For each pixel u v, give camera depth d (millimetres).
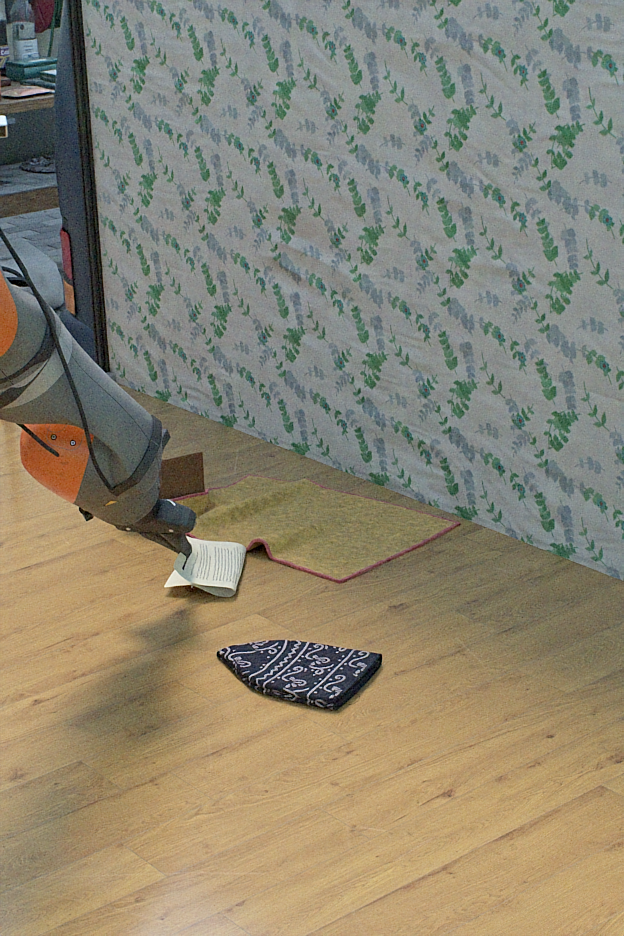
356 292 2826
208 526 2736
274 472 2972
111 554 2678
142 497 2337
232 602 2506
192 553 2551
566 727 2146
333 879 1866
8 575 2619
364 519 2757
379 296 2785
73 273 4030
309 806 2001
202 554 2582
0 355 2048
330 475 2950
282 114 2859
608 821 1951
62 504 2872
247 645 2347
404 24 2592
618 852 1894
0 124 3126
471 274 2613
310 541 2685
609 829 1936
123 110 3204
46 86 6675
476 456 2702
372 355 2833
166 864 1903
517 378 2592
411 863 1889
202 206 3089
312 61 2770
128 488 2249
